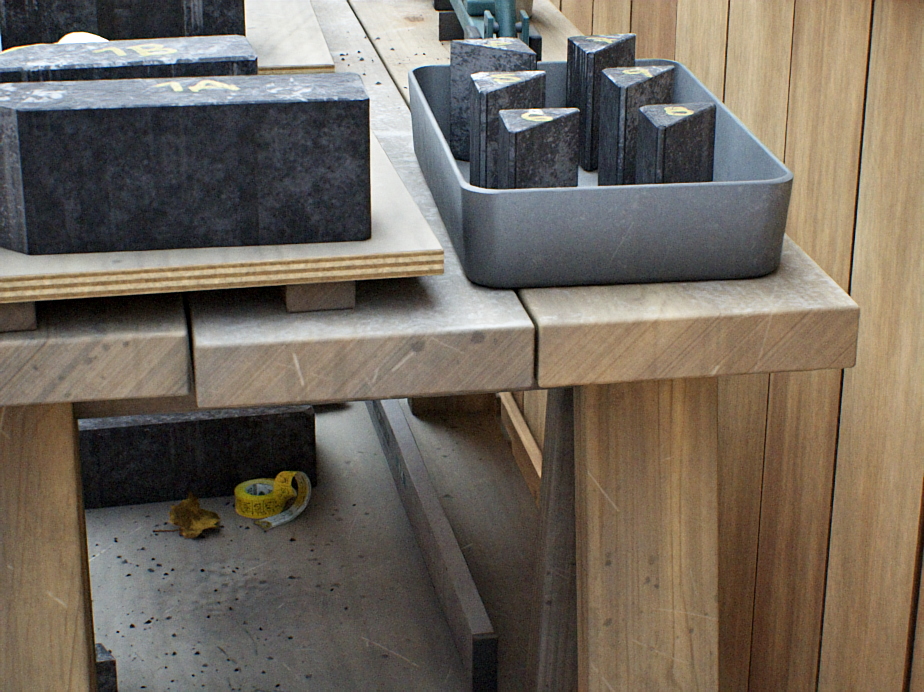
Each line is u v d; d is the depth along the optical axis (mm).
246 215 1074
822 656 1381
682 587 1323
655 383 1294
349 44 1676
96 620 1683
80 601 1254
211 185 1066
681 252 1130
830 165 1307
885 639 1259
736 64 1491
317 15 1777
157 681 1594
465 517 1866
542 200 1104
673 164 1151
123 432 1855
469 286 1134
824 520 1360
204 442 1877
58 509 1241
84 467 1859
